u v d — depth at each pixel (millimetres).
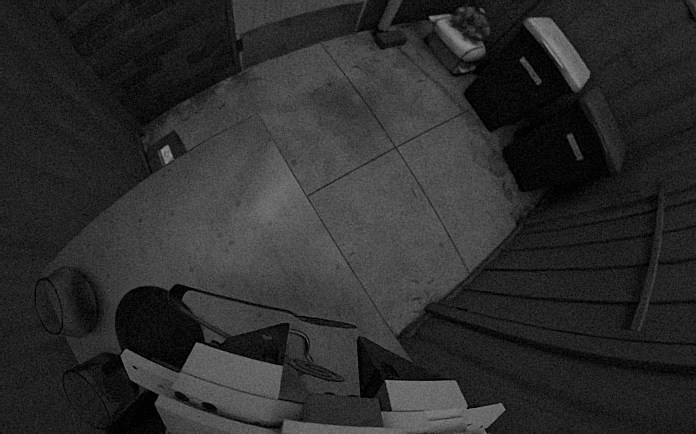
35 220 253
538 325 693
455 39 1437
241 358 101
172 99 1210
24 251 195
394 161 1515
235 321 284
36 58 251
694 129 399
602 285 601
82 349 212
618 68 823
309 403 79
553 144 1248
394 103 1584
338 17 1363
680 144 530
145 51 786
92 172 561
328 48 1554
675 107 513
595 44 889
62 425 99
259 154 322
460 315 1108
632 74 739
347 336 310
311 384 290
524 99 1280
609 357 351
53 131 363
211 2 789
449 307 1244
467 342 929
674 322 213
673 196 465
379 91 1575
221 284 288
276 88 1431
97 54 583
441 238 1506
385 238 1430
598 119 869
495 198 1650
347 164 1449
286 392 180
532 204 1740
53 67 348
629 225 673
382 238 1427
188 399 72
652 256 428
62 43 361
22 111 216
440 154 1597
